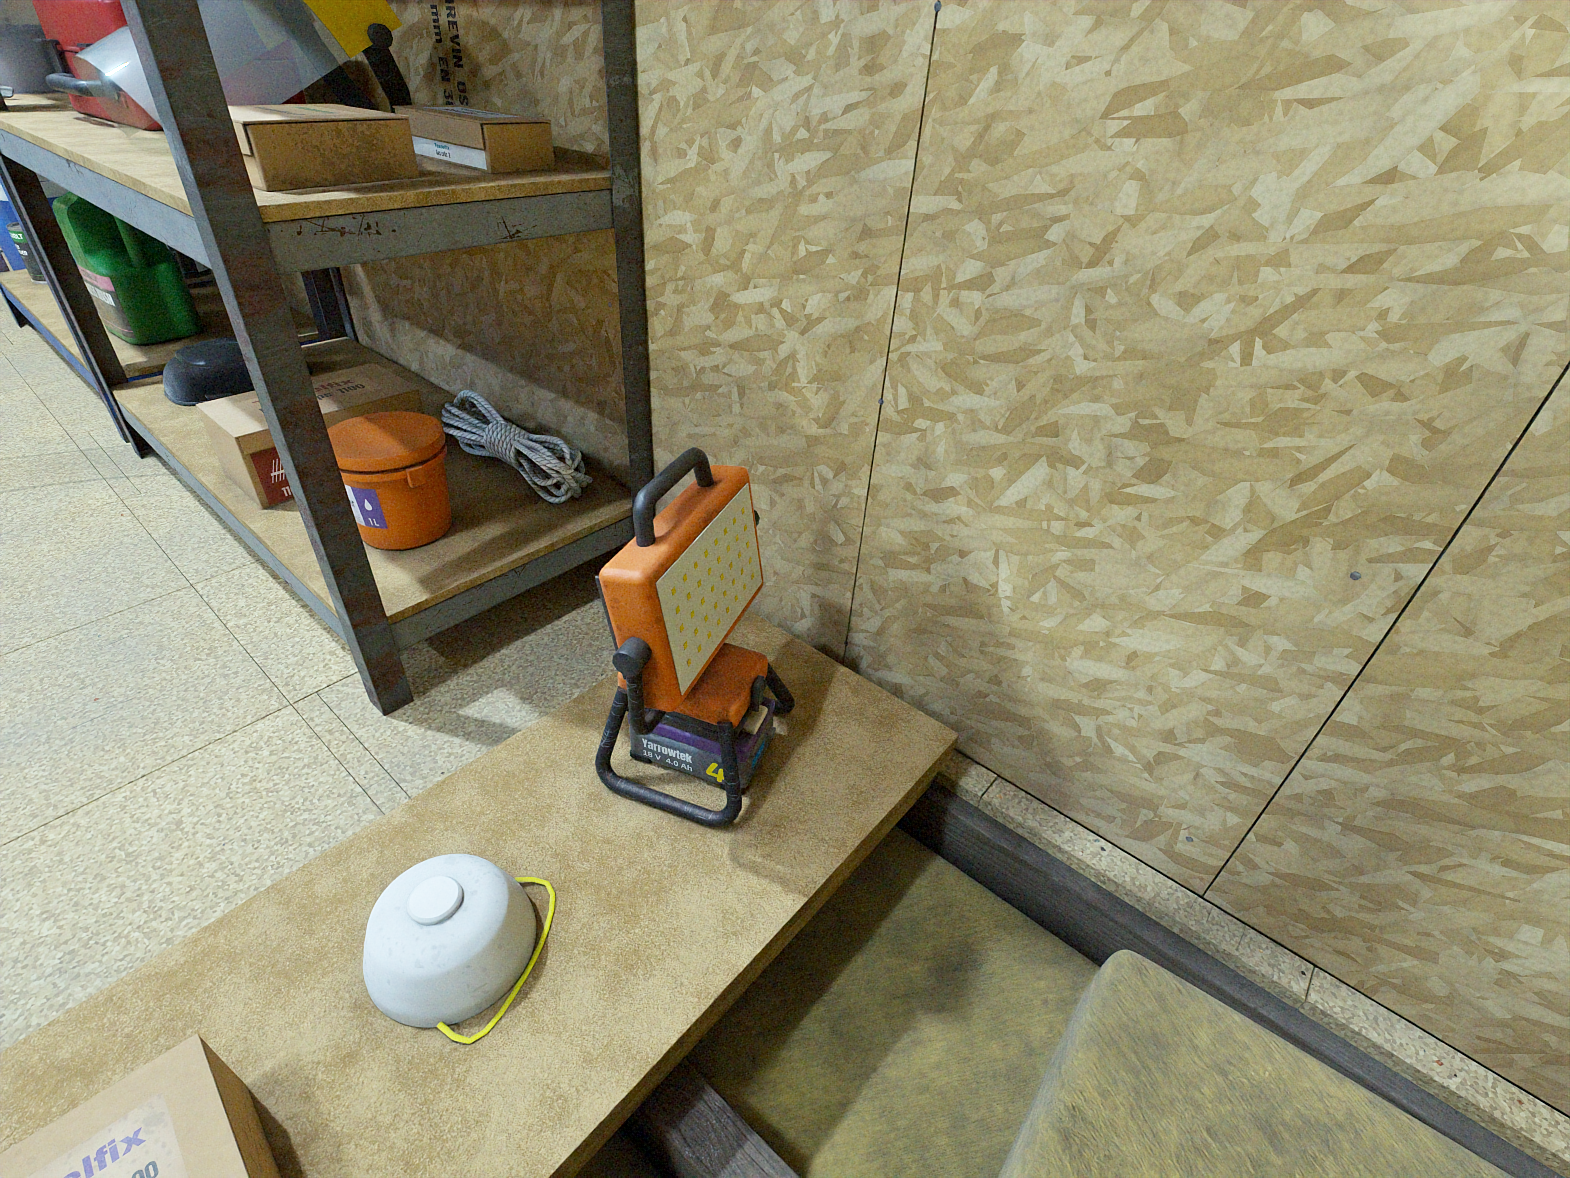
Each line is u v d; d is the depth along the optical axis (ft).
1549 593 1.442
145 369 4.136
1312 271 1.478
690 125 2.321
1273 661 1.855
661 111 2.371
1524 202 1.243
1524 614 1.482
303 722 2.629
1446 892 1.808
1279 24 1.351
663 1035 1.663
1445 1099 1.899
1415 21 1.235
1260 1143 1.038
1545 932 1.696
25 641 2.855
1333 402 1.548
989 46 1.683
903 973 2.296
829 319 2.294
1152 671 2.086
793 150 2.125
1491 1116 1.834
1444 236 1.328
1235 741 2.011
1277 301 1.537
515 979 1.728
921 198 1.942
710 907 1.921
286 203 1.813
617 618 1.707
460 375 3.998
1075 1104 1.072
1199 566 1.877
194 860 2.169
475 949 1.636
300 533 2.893
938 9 1.717
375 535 2.786
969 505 2.250
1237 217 1.521
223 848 2.209
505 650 3.009
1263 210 1.488
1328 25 1.308
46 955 1.914
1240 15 1.381
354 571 2.353
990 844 2.520
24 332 5.531
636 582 1.627
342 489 2.213
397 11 3.032
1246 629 1.866
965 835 2.584
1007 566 2.254
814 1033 2.136
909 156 1.915
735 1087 2.011
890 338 2.190
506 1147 1.470
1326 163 1.393
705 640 1.923
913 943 2.376
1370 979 2.039
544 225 2.362
